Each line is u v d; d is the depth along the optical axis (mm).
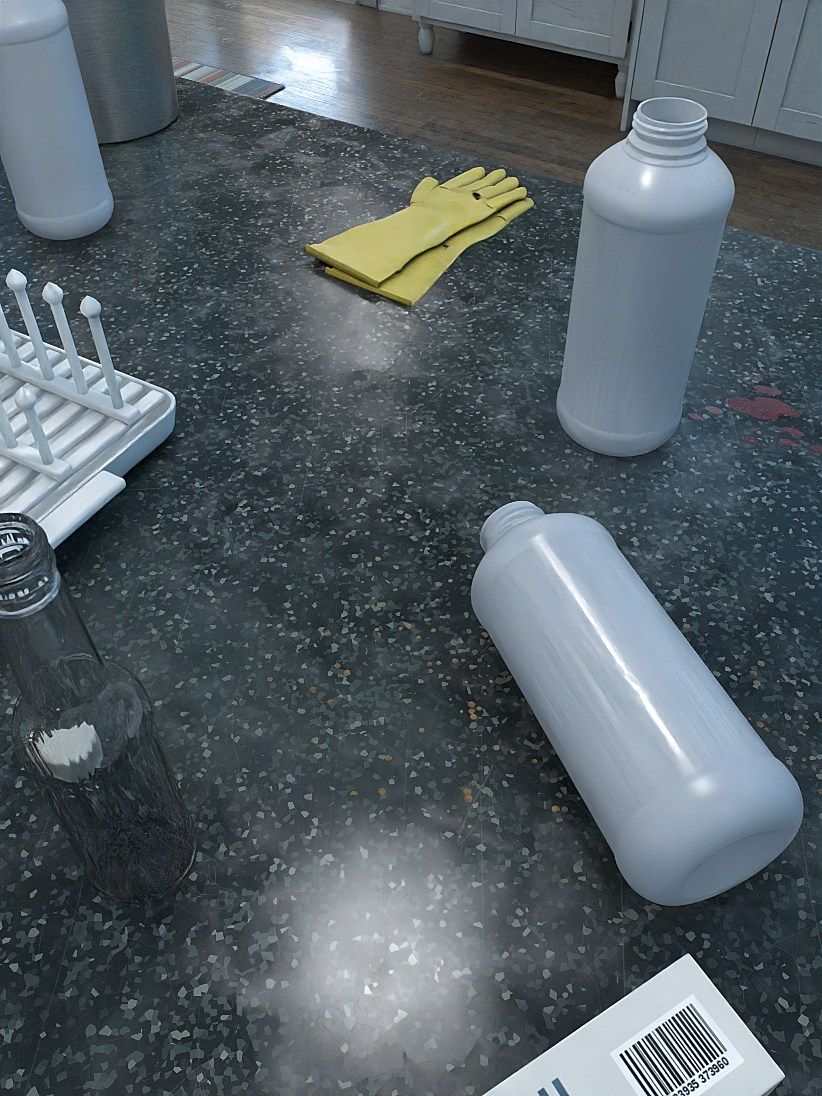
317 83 3508
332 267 848
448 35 3840
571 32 3294
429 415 702
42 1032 412
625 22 3175
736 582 587
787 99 2866
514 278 833
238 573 596
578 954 433
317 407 710
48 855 468
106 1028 413
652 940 437
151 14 975
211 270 847
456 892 453
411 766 500
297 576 593
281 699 530
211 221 909
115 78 983
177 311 802
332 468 663
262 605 577
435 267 839
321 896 452
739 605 574
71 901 452
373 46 3763
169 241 883
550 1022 413
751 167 3003
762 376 731
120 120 1014
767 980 424
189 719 521
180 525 625
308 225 901
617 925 441
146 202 936
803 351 754
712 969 427
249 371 742
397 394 720
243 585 589
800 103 2853
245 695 532
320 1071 400
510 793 489
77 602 580
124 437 676
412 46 3759
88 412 696
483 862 463
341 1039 409
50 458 606
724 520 624
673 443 678
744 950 433
